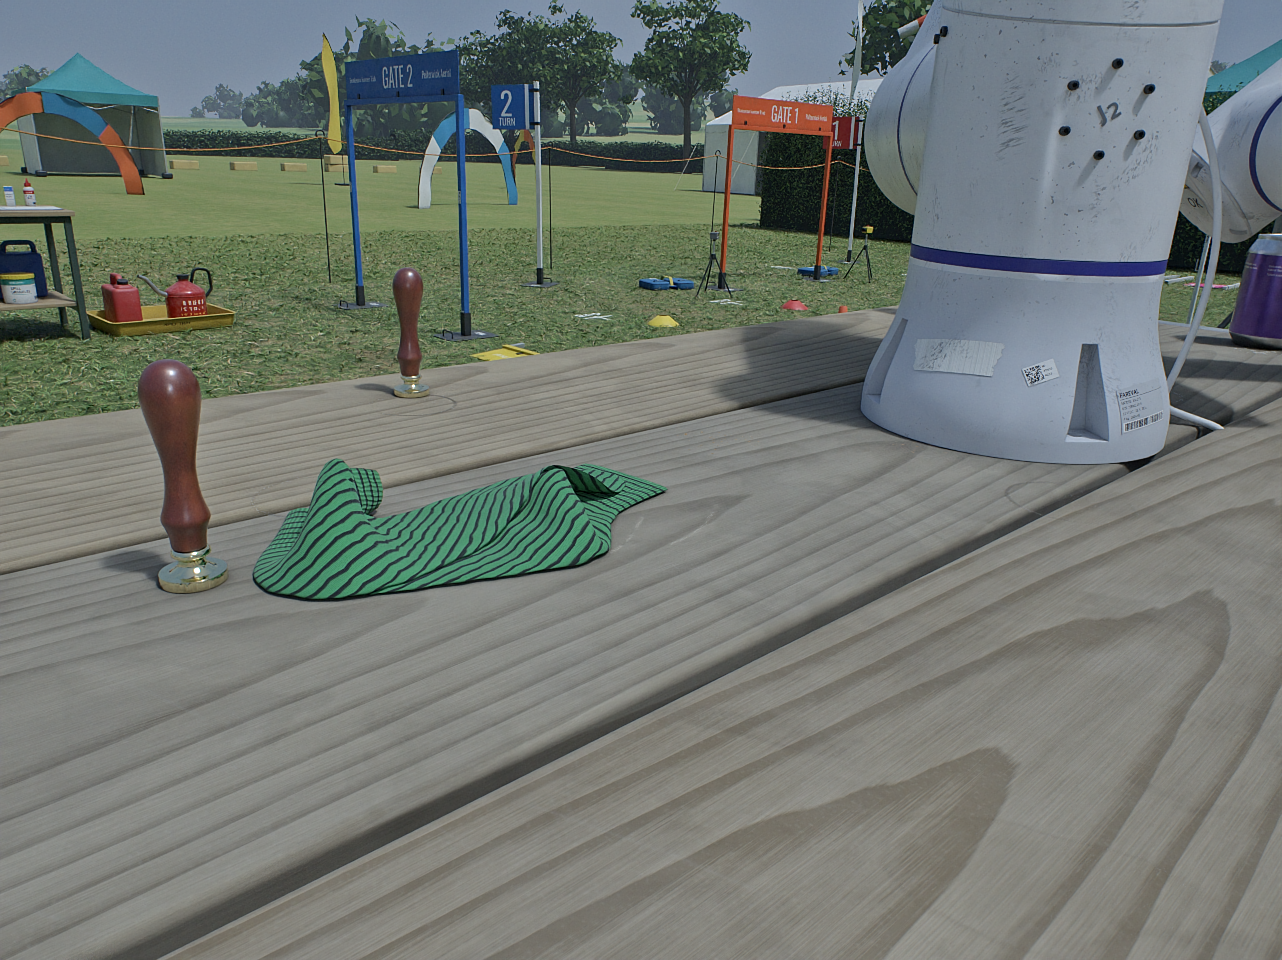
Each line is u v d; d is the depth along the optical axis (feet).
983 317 1.837
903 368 1.969
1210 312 21.717
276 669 0.999
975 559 1.349
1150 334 1.858
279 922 0.672
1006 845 0.776
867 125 2.699
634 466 1.706
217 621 1.095
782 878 0.731
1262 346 3.147
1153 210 1.747
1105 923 0.698
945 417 1.874
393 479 1.600
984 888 0.728
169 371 1.085
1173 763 0.893
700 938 0.671
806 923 0.688
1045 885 0.734
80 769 0.828
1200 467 1.823
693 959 0.654
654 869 0.735
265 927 0.667
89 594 1.149
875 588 1.274
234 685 0.966
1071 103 1.670
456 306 18.941
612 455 1.765
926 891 0.723
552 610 1.151
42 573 1.200
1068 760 0.892
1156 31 1.623
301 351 14.022
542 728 0.912
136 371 12.571
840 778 0.853
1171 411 2.133
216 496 1.486
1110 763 0.890
